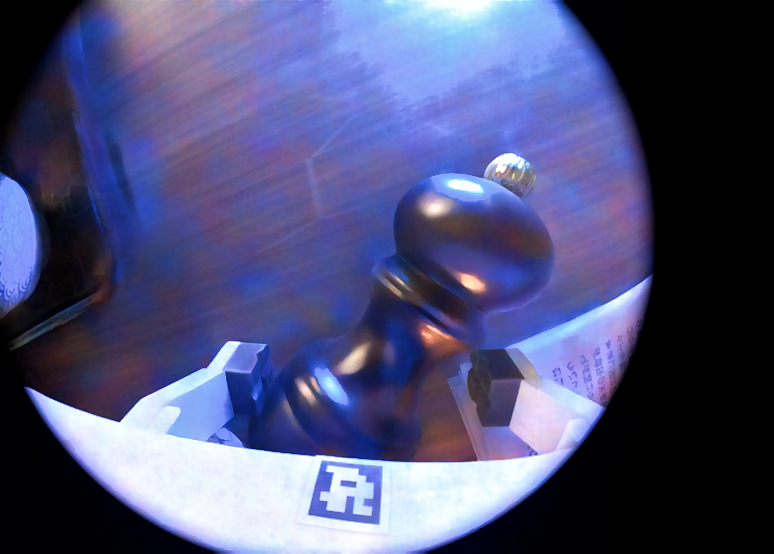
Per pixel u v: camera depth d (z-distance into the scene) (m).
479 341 0.075
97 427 0.053
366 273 0.119
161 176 0.135
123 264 0.118
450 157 0.113
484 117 0.110
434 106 0.113
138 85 0.136
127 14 0.138
